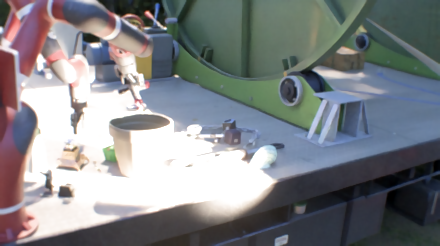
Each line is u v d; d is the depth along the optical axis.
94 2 1.528
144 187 1.838
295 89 2.589
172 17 3.654
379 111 3.070
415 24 4.319
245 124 2.648
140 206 1.693
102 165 2.009
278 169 2.081
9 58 1.262
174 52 3.586
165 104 2.927
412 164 2.478
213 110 2.866
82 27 1.532
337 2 2.429
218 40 3.318
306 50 2.655
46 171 1.783
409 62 4.381
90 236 1.527
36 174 1.882
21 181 1.421
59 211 1.618
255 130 2.561
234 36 3.166
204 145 2.305
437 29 4.145
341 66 4.268
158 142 1.841
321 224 2.450
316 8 2.551
